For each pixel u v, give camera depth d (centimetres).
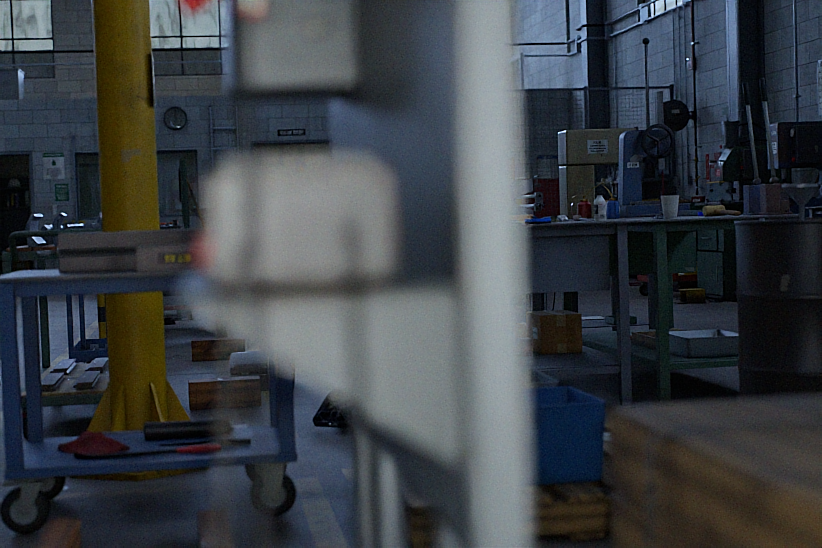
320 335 91.5
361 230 92.9
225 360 88.2
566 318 689.1
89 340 849.7
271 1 143.7
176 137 1997.1
